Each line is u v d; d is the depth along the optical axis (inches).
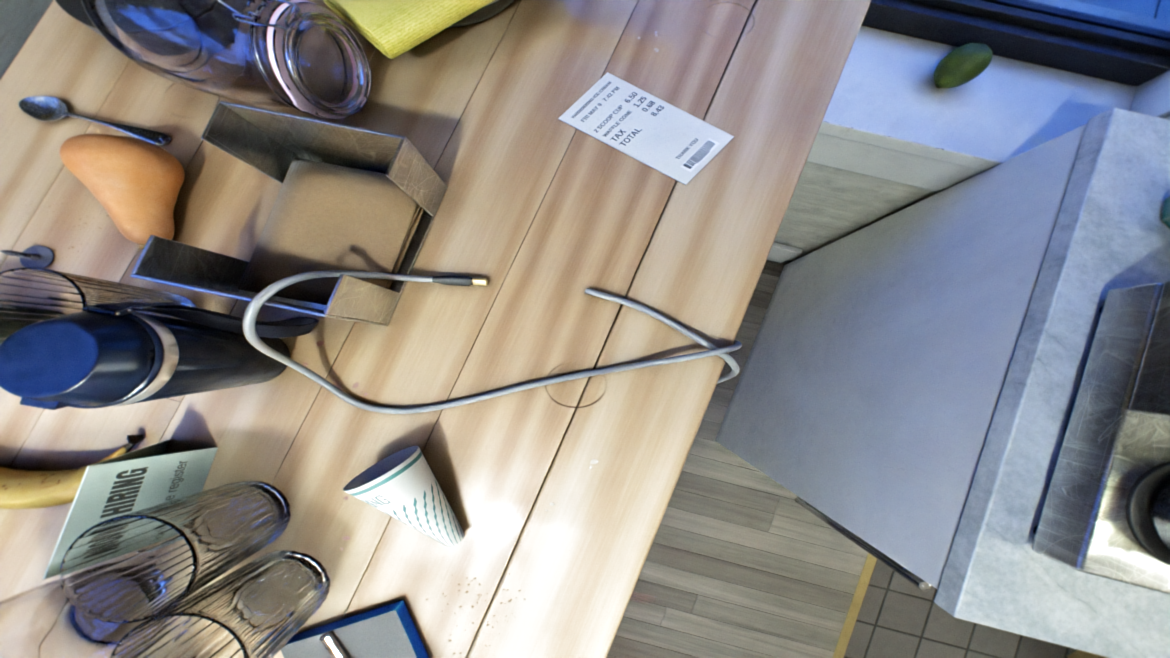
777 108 14.86
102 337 8.59
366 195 13.71
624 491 13.28
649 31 15.22
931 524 21.10
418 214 14.00
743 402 50.38
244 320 10.48
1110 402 17.46
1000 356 21.38
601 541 13.10
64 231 14.28
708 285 14.08
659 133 14.69
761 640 51.23
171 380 9.65
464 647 12.72
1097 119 21.65
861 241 39.75
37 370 8.34
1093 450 17.32
